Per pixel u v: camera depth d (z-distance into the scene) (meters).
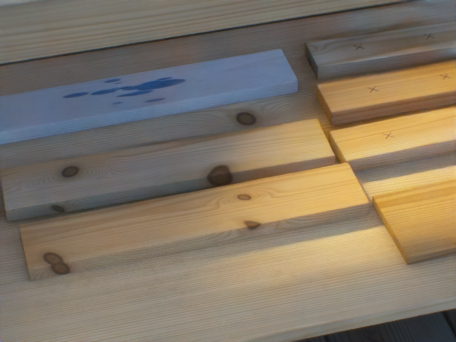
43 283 1.315
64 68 1.602
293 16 1.041
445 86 1.527
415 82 1.534
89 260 1.320
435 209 1.373
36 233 1.346
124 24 1.006
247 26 2.024
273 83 1.541
